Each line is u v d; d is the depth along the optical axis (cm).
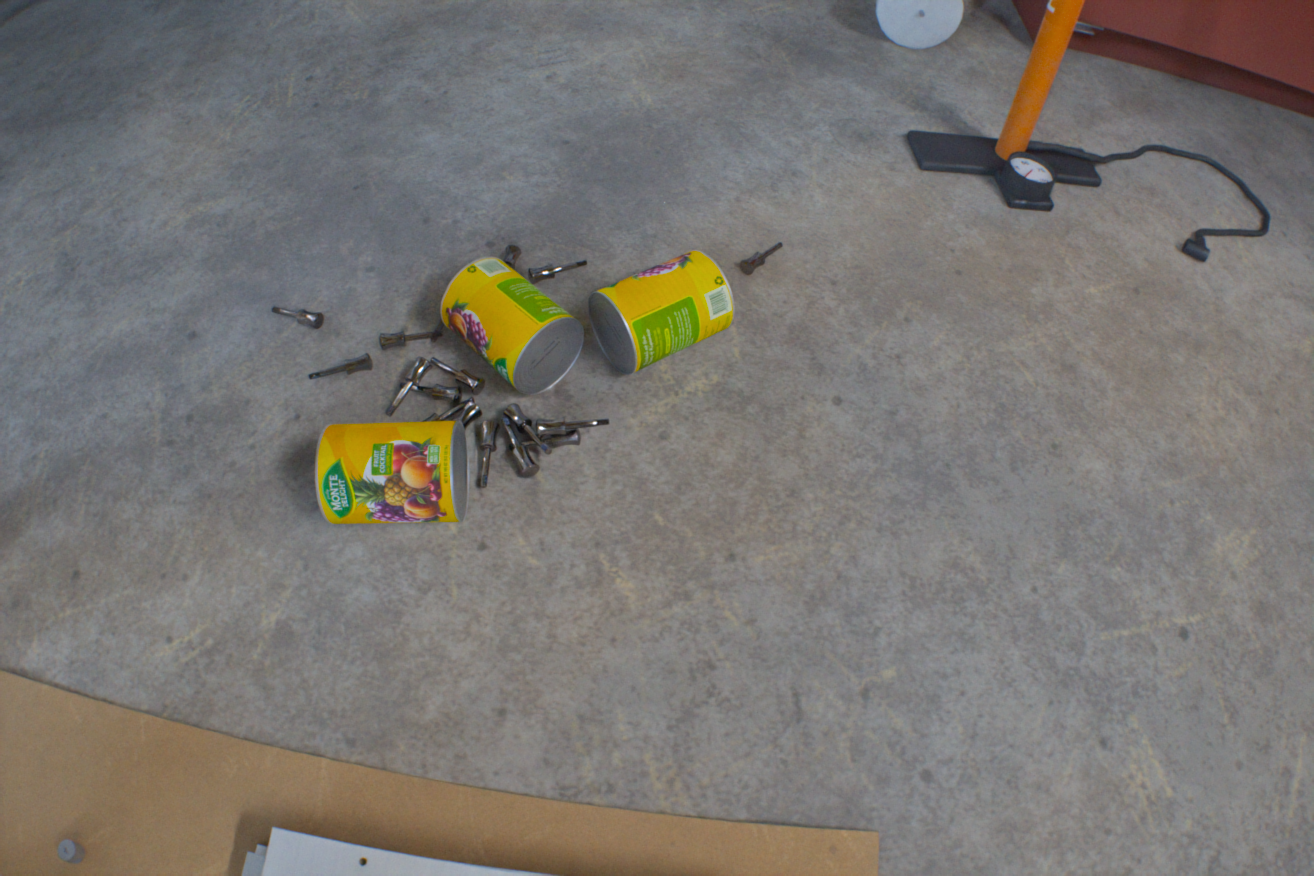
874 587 59.9
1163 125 102.2
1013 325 76.3
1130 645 57.2
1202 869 46.9
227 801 48.3
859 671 56.1
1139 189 91.9
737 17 110.4
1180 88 110.0
